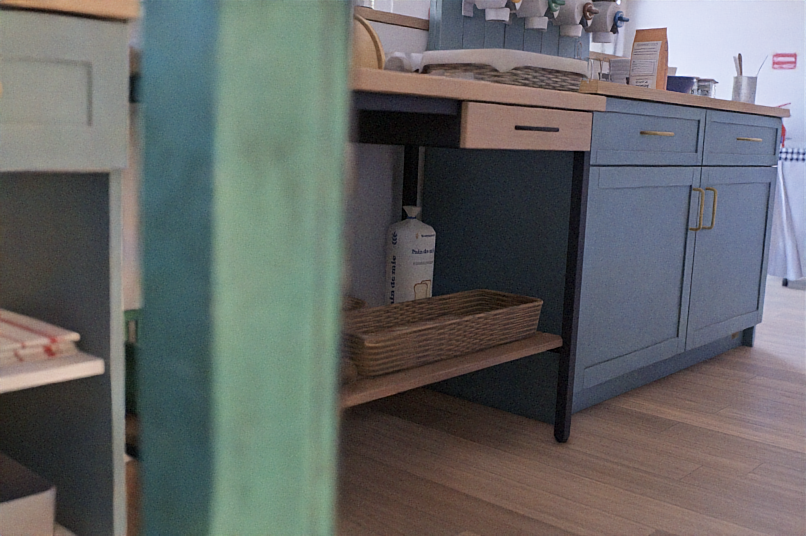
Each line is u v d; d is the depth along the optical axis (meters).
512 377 2.400
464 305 2.233
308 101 0.579
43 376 1.171
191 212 0.564
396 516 1.736
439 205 2.515
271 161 0.565
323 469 0.633
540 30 2.807
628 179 2.359
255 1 0.540
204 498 0.580
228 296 0.557
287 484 0.612
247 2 0.537
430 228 2.263
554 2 2.532
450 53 1.922
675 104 2.570
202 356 0.568
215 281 0.550
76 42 1.098
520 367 2.380
